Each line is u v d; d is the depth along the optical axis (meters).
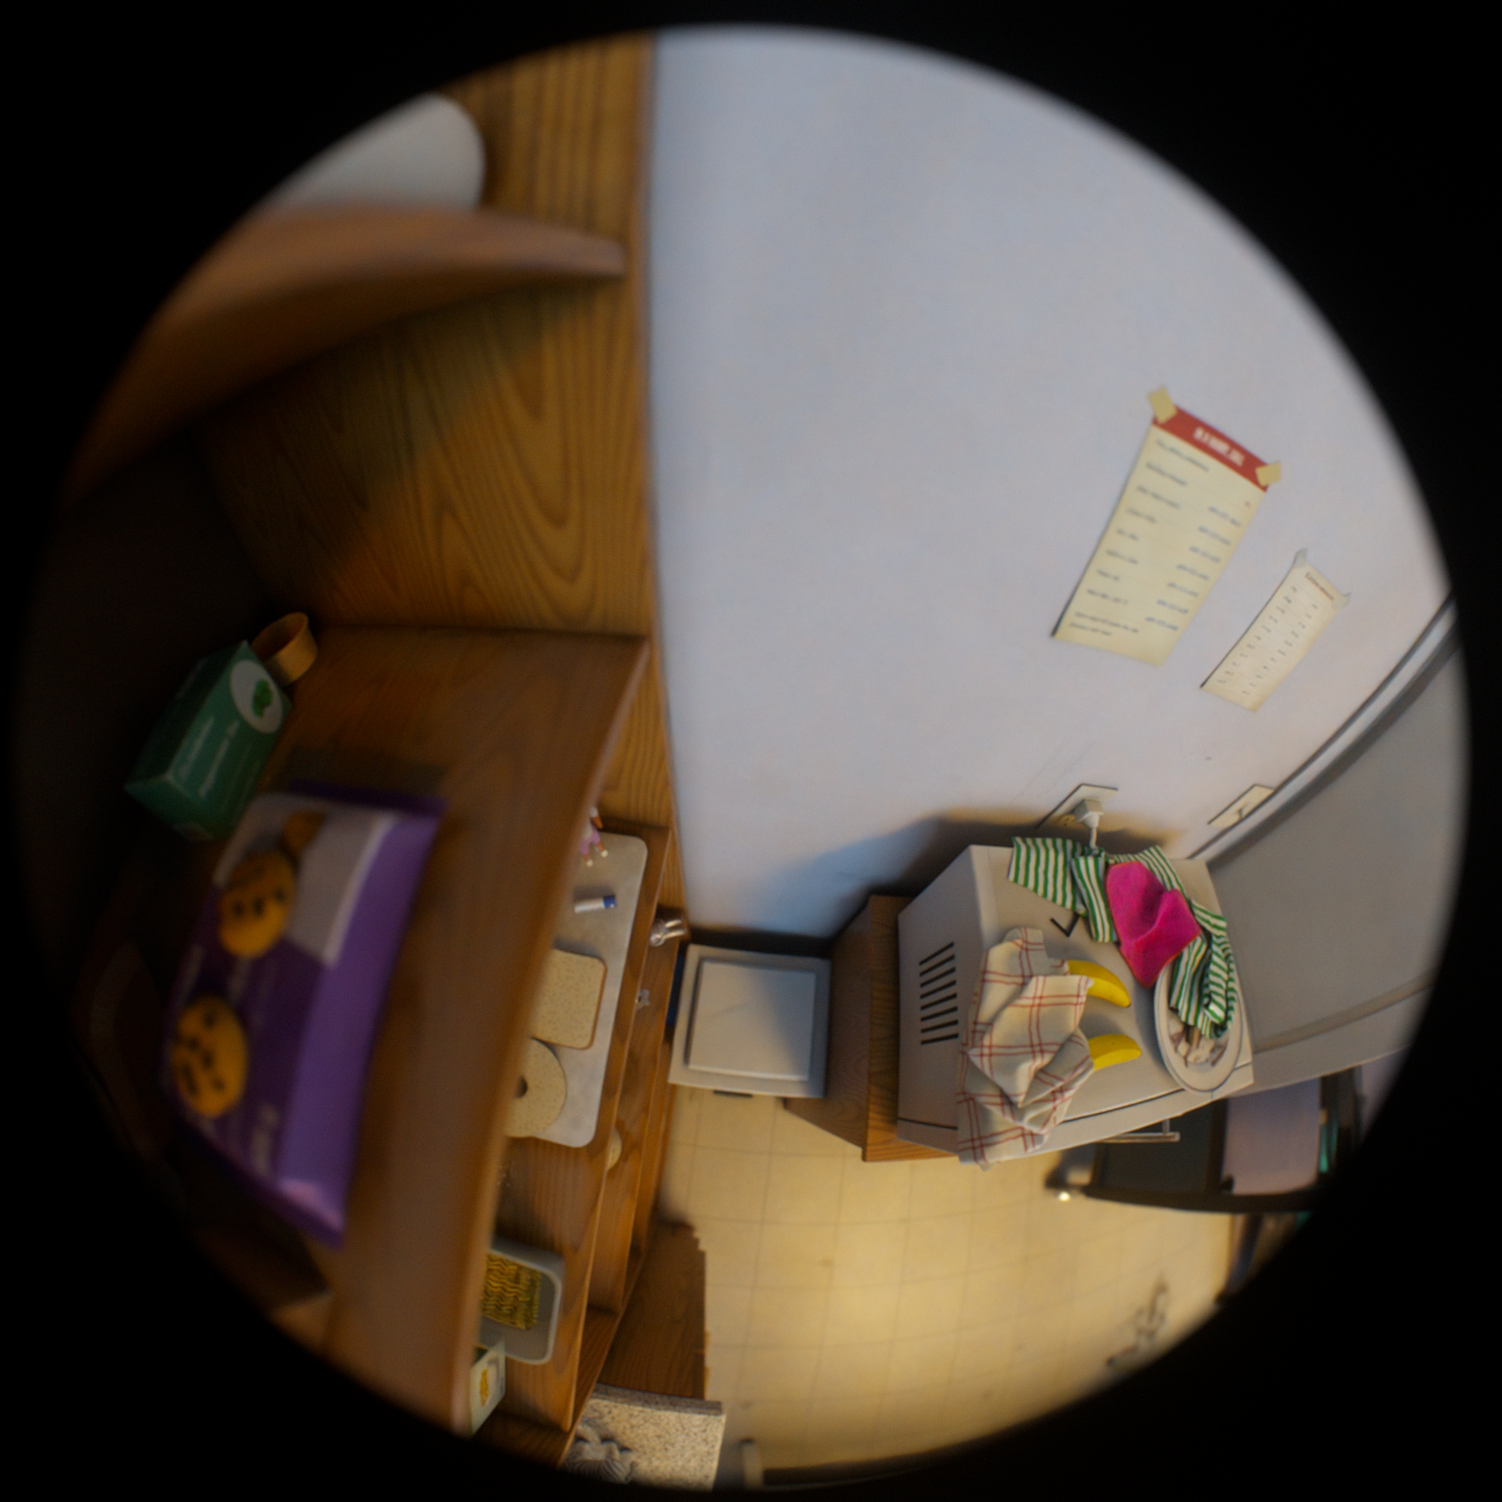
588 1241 0.286
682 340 0.211
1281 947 0.402
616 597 0.319
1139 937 0.409
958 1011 0.448
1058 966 0.386
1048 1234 0.830
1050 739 0.439
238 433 0.185
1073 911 0.456
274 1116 0.092
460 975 0.187
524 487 0.252
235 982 0.118
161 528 0.176
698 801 0.615
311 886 0.154
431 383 0.191
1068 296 0.145
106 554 0.128
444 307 0.150
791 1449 0.380
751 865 0.756
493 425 0.217
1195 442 0.181
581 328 0.174
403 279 0.062
